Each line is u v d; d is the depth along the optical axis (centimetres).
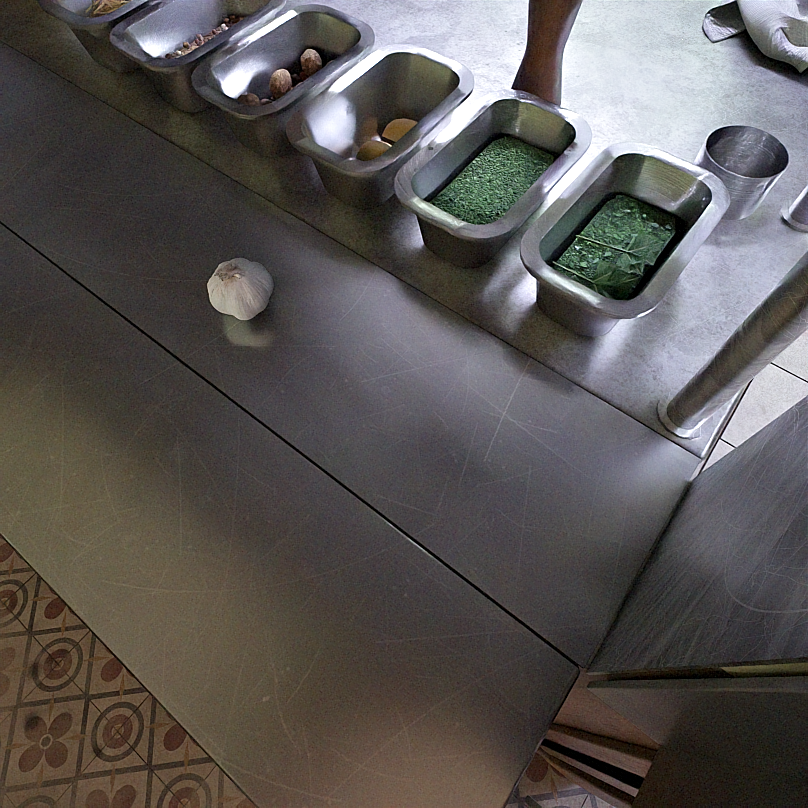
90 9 59.8
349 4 66.6
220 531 36.2
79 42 63.5
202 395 41.0
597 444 38.8
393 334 43.4
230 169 53.1
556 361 42.4
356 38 53.3
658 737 29.2
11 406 40.8
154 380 41.7
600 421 39.6
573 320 41.7
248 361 42.4
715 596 21.9
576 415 39.9
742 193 46.6
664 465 38.0
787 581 17.4
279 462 38.4
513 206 41.3
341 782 29.7
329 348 42.9
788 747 17.8
